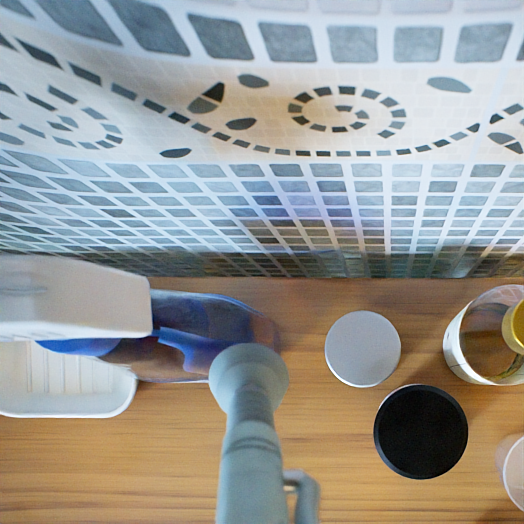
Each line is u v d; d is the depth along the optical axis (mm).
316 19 140
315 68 160
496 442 391
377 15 139
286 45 150
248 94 175
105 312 163
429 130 200
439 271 459
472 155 223
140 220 315
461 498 393
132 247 380
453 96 176
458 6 136
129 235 348
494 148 216
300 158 227
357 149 218
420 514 393
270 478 123
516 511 393
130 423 392
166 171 240
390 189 264
